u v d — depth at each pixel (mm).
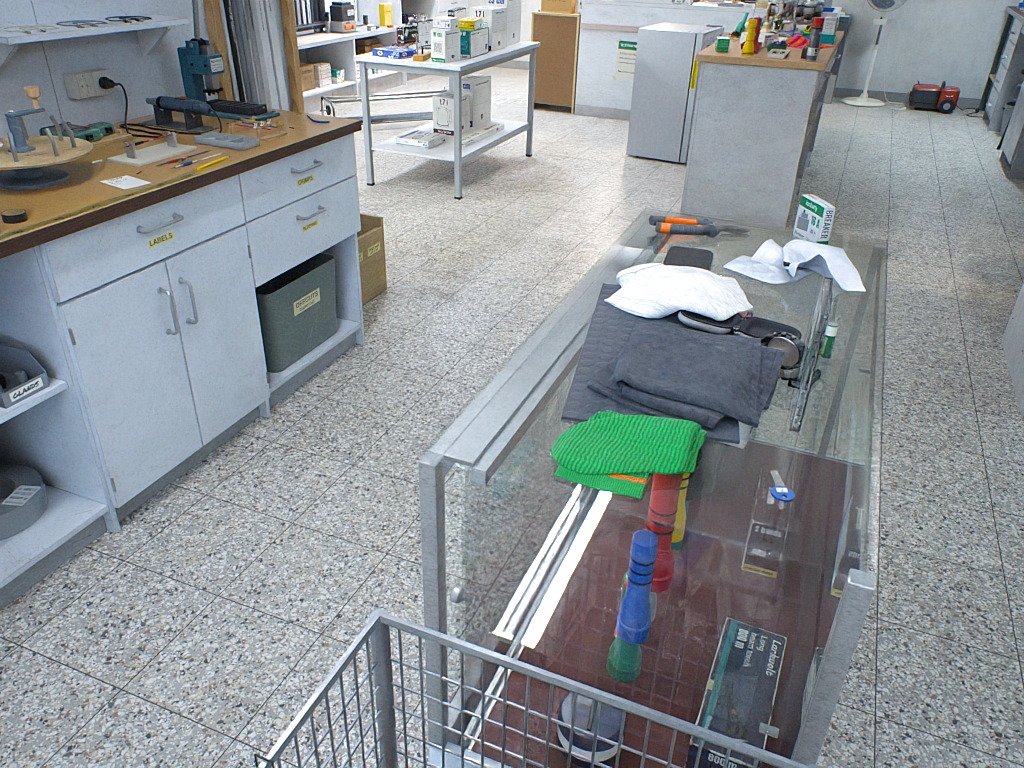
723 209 4533
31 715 1667
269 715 1676
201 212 2158
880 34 7526
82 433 2000
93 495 2110
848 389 2932
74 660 1789
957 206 4936
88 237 1848
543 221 4516
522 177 5293
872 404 2843
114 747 1606
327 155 2626
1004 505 2358
